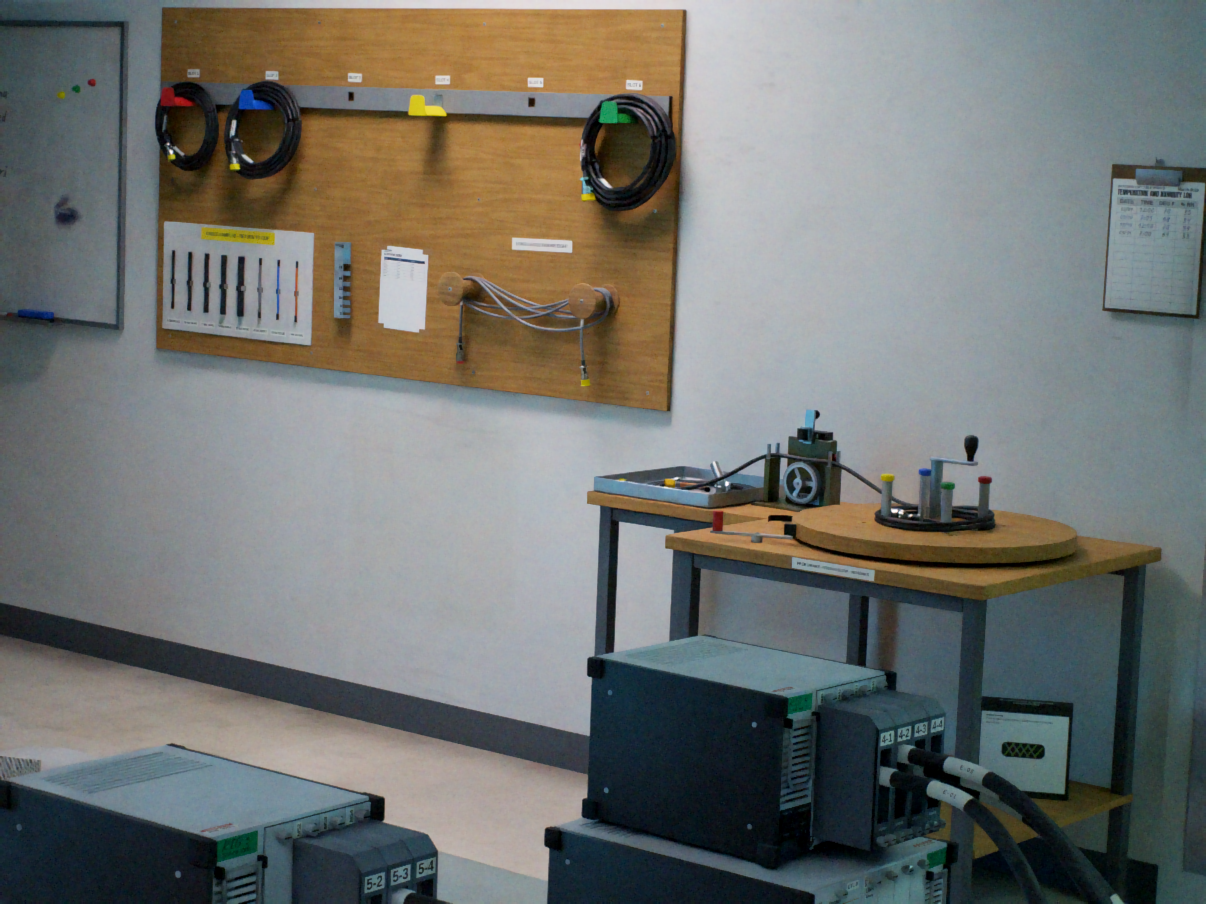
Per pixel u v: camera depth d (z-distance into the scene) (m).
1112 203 5.705
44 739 6.927
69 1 7.844
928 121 5.993
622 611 6.666
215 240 7.485
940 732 2.739
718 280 6.400
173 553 7.727
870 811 2.665
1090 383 5.779
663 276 6.483
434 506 7.051
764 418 6.343
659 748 2.756
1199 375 5.613
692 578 5.590
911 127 6.023
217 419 7.566
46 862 2.175
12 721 7.114
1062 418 5.830
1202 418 5.616
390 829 2.169
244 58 7.363
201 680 7.683
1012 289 5.886
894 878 2.701
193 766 2.283
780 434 6.316
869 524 5.549
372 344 7.129
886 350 6.109
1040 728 5.640
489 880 3.220
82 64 7.807
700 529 5.683
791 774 2.681
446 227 6.927
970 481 5.991
